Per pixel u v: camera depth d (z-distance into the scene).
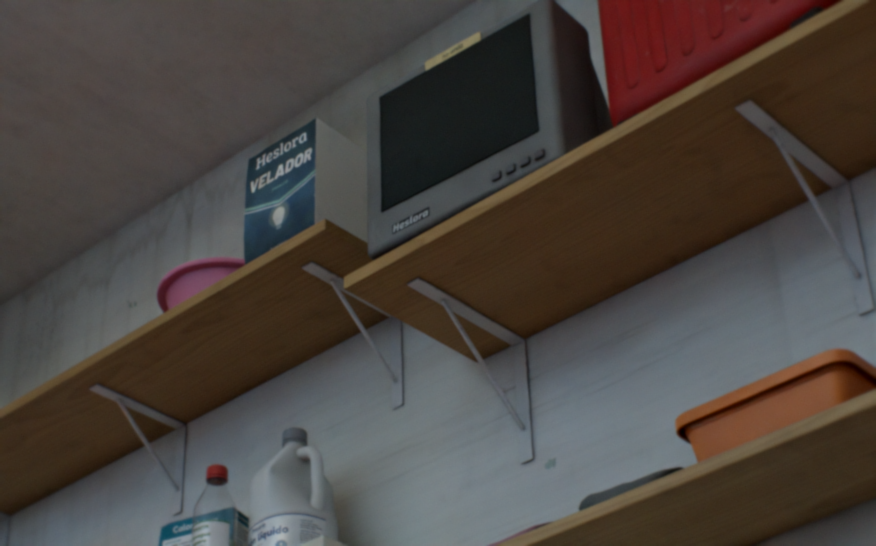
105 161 3.507
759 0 2.254
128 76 3.293
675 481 2.092
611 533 2.193
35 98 3.338
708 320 2.451
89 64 3.262
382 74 3.259
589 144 2.318
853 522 2.149
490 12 3.105
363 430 2.874
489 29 2.592
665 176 2.356
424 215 2.503
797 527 2.195
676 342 2.476
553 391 2.606
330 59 3.270
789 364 2.320
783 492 2.112
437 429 2.750
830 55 2.158
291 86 3.331
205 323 2.945
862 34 2.127
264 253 2.844
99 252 3.722
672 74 2.321
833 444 2.013
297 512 2.658
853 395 2.018
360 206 2.905
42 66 3.262
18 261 3.792
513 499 2.571
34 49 3.222
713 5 2.310
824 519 2.181
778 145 2.268
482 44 2.584
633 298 2.571
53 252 3.767
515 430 2.628
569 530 2.182
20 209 3.634
